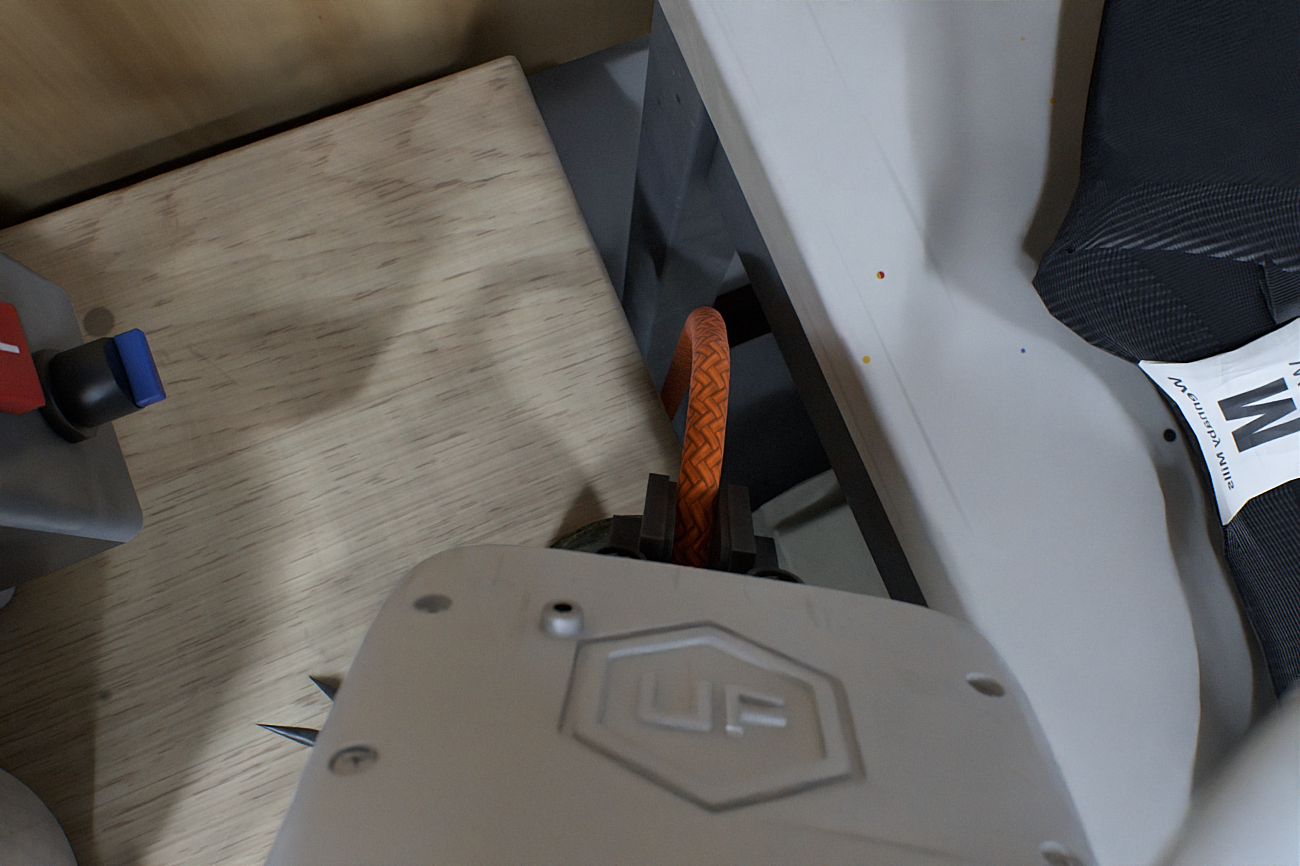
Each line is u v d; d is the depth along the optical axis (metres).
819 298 0.253
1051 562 0.241
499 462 0.357
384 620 0.144
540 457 0.358
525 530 0.354
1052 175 0.258
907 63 0.261
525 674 0.131
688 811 0.110
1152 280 0.228
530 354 0.364
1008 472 0.244
